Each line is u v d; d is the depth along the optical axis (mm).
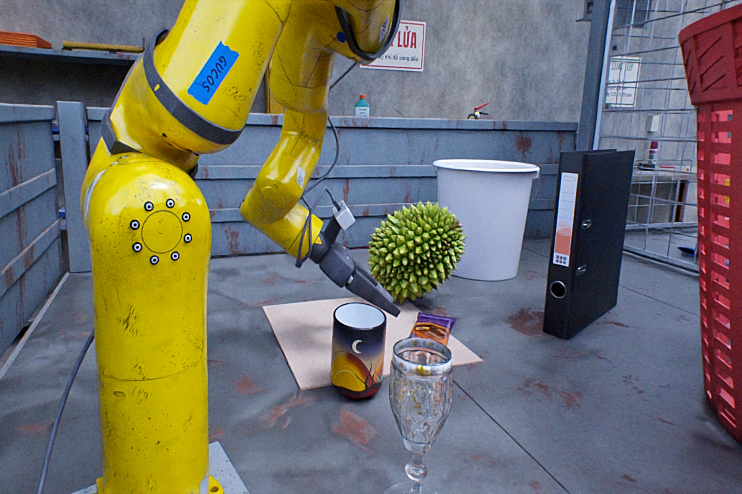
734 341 659
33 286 1016
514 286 1270
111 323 408
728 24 594
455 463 614
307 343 905
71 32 2903
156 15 3024
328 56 640
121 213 381
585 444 660
